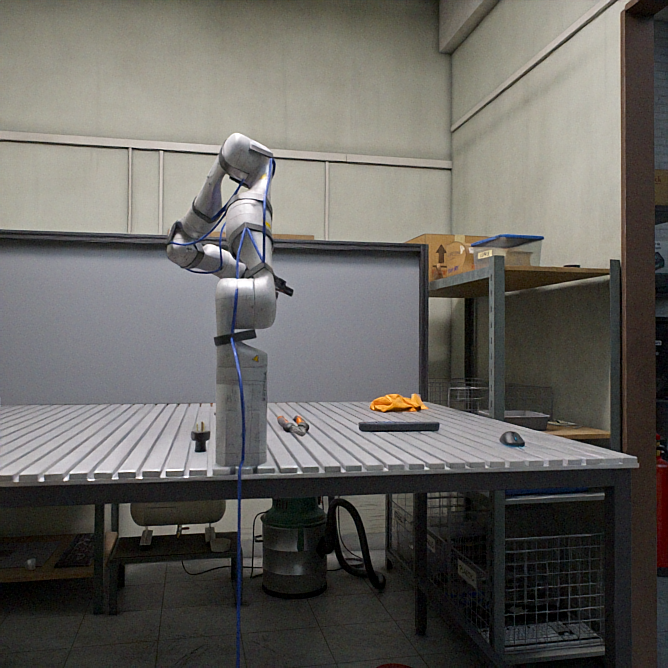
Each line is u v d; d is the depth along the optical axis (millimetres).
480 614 2382
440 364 3633
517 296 2907
